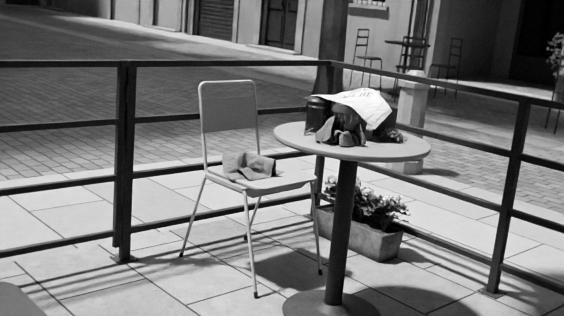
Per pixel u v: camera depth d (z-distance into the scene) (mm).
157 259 3083
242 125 3141
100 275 2863
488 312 2850
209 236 3427
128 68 2818
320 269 3066
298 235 3558
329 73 3656
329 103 2614
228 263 3111
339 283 2638
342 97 2599
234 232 3516
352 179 2538
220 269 3037
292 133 2492
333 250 2611
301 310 2664
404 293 2962
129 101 2855
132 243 3244
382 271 3182
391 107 2602
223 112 3056
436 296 2961
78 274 2853
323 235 3548
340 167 2542
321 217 3535
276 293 2846
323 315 2626
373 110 2466
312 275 3063
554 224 2785
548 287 2832
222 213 3372
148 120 2948
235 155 2945
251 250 2769
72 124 2712
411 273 3190
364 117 2444
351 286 2984
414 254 3438
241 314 2633
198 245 3294
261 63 3313
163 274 2930
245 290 2847
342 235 2587
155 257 3103
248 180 2826
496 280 3013
